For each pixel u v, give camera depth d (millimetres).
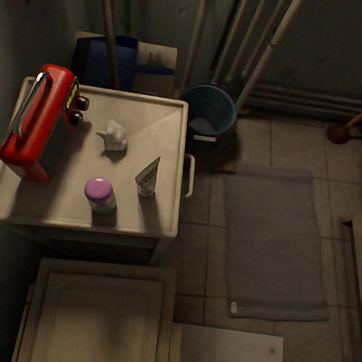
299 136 1581
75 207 566
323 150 1577
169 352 678
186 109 662
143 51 1018
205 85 1276
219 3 1038
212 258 1302
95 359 638
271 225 1387
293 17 967
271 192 1441
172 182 613
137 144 627
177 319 1201
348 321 1310
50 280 672
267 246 1351
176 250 1288
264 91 1436
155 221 582
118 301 681
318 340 1264
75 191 575
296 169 1513
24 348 634
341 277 1369
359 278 1264
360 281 1256
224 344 1188
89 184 477
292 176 1488
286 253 1355
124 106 651
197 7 1059
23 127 474
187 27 1143
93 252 1038
